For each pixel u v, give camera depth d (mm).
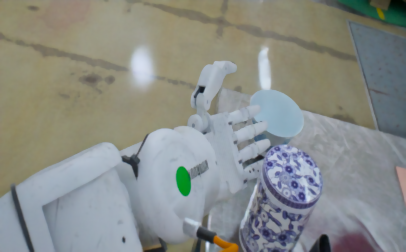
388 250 556
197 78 2148
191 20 2501
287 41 2529
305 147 673
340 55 2530
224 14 2611
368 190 629
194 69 2194
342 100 2228
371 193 626
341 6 2976
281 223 472
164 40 2320
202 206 359
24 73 1953
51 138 1722
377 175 655
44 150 1673
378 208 607
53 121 1786
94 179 292
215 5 2665
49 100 1865
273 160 489
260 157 643
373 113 2197
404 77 2493
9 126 1721
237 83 2176
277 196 461
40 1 2371
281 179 470
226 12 2631
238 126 681
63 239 280
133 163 327
